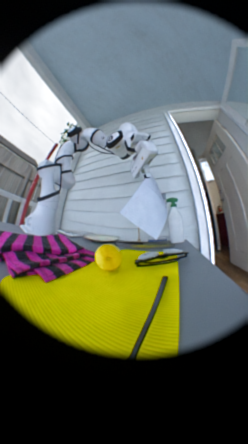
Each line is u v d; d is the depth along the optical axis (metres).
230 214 0.915
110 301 0.054
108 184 0.782
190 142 2.487
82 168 1.045
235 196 0.822
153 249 0.309
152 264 0.163
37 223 0.240
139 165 0.363
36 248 0.091
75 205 0.805
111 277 0.110
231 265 0.624
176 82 0.843
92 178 0.896
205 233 0.383
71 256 0.133
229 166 0.912
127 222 0.586
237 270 0.477
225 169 1.003
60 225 0.753
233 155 0.786
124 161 0.848
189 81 0.794
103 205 0.704
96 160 1.006
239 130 0.617
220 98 0.882
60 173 0.397
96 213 0.692
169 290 0.074
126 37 0.358
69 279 0.075
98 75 0.739
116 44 0.422
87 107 1.137
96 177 0.879
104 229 0.609
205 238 0.371
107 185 0.780
